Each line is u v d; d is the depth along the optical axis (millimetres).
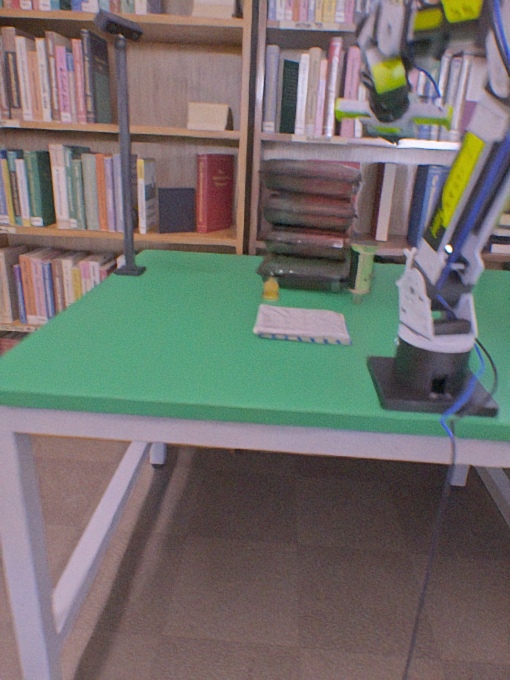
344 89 1391
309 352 789
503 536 1448
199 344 799
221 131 1394
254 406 620
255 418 624
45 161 1534
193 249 1812
